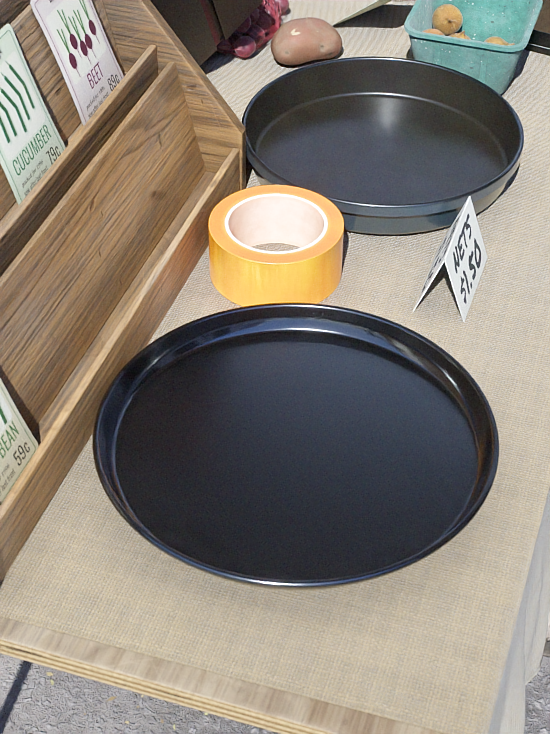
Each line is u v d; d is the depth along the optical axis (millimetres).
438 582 900
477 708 828
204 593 891
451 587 897
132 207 1101
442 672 847
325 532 919
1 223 1017
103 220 1059
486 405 985
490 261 1159
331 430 991
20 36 1037
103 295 1061
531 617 1054
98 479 966
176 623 873
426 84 1332
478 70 1332
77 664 853
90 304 1044
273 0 1460
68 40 1086
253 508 934
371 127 1303
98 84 1122
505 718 995
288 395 1018
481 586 898
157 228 1141
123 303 1084
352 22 1471
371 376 1035
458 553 919
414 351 1046
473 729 817
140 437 984
